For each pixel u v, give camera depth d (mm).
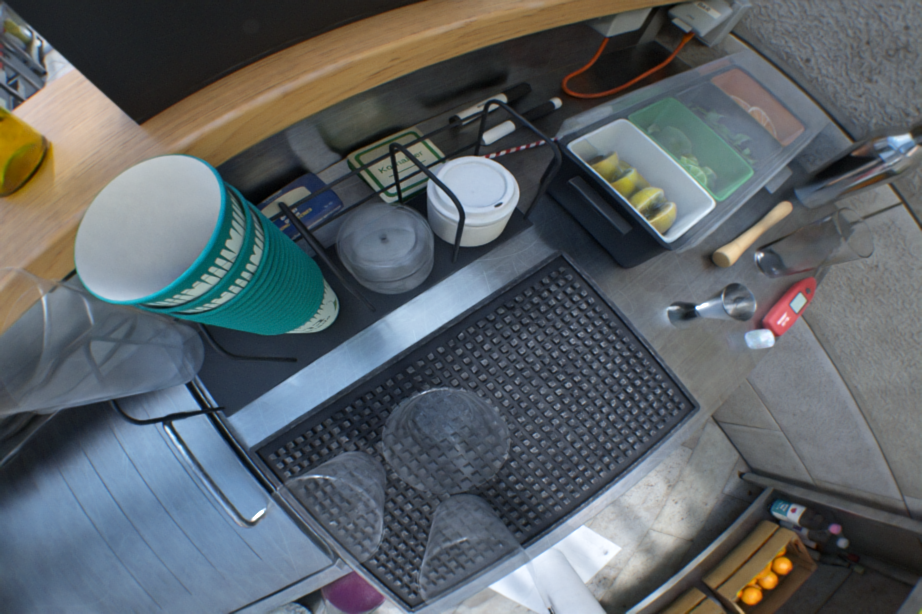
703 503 1142
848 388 600
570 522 305
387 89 309
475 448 313
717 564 901
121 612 240
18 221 139
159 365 304
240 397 311
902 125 268
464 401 322
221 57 151
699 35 354
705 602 783
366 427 307
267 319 196
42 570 238
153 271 155
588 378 329
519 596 1029
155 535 264
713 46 413
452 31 189
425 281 346
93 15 88
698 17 339
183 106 160
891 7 184
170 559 259
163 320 326
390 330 338
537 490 307
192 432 293
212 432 294
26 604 220
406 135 376
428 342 332
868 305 468
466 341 334
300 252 213
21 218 140
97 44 100
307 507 292
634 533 1110
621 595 1047
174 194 145
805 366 690
